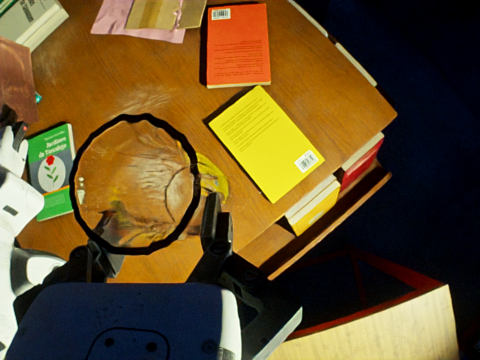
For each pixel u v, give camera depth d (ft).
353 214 4.772
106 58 2.220
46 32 2.266
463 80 4.877
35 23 2.096
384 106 2.033
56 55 2.267
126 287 0.386
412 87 4.929
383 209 4.745
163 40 2.200
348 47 5.083
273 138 2.017
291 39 2.132
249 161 2.009
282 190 1.975
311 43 2.118
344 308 4.612
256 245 2.747
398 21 5.083
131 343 0.302
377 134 2.119
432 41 4.998
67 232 2.087
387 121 2.020
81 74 2.222
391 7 5.124
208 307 0.349
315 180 2.011
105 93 2.185
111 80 2.194
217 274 0.426
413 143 4.824
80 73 2.224
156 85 2.160
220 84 2.069
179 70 2.161
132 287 0.385
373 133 2.018
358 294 4.622
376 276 4.633
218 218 0.559
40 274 0.952
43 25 2.167
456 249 4.571
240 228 2.009
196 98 2.127
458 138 4.773
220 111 2.104
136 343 0.302
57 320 0.333
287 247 2.726
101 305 0.354
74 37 2.272
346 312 4.602
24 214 1.011
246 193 2.031
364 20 5.124
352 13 5.154
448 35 4.991
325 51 2.105
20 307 0.411
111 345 0.299
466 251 4.550
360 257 3.724
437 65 4.942
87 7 2.301
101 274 0.511
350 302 4.616
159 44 2.199
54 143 2.121
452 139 4.780
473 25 4.982
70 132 2.149
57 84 2.231
